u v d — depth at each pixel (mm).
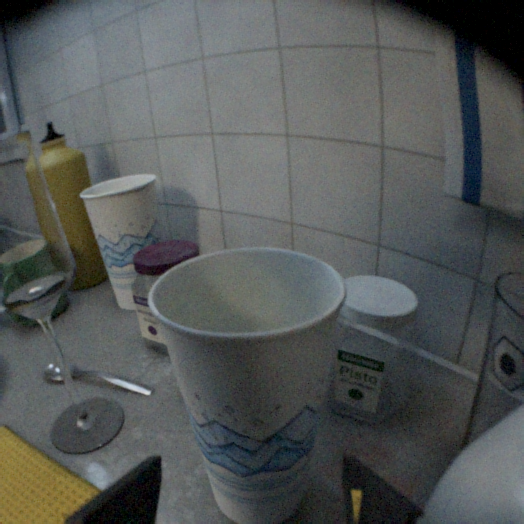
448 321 341
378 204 318
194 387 189
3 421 376
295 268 209
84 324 488
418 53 188
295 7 211
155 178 401
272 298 229
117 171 520
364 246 358
